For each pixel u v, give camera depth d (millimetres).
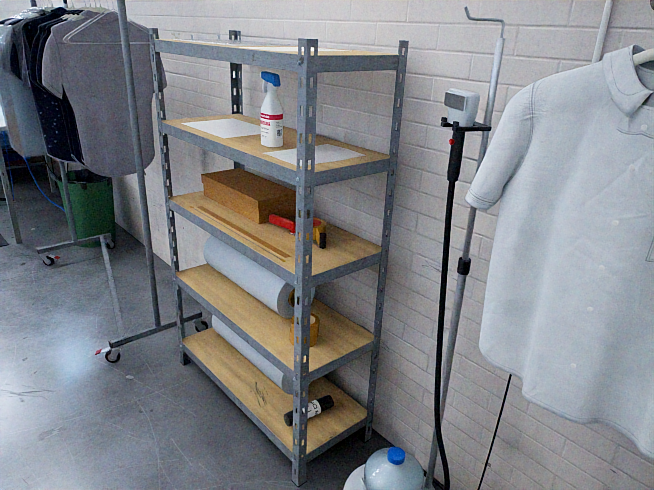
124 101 2440
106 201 3818
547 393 1138
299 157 1440
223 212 2108
